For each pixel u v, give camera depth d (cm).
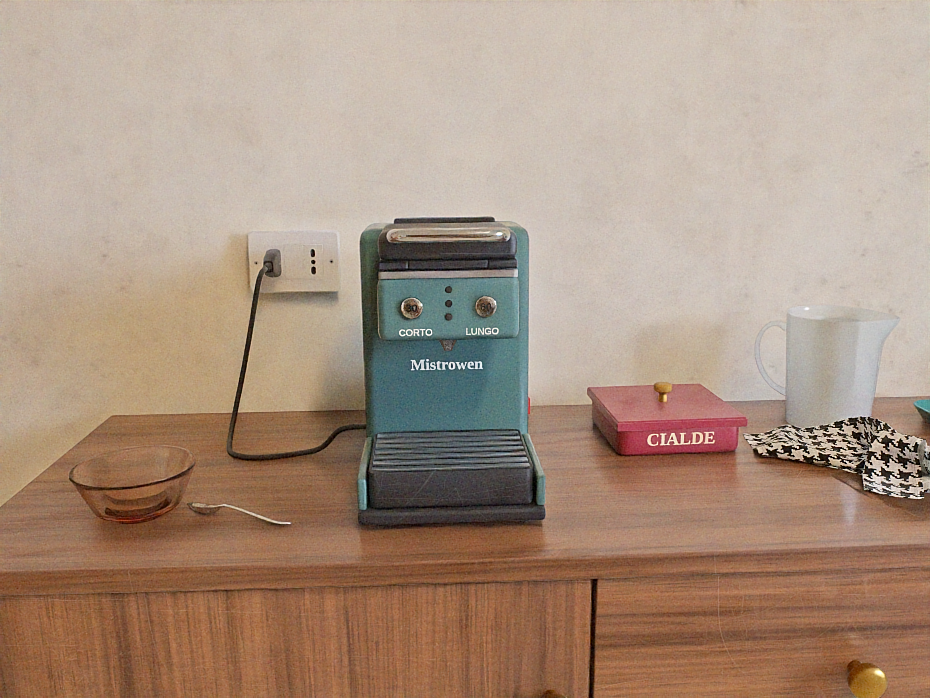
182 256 109.4
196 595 70.2
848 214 111.9
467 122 107.3
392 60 105.2
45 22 102.5
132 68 104.1
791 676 74.3
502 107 107.0
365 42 104.6
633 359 115.0
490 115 107.2
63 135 105.5
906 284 114.4
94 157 106.2
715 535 73.6
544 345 114.1
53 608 69.9
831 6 106.0
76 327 110.9
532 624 72.1
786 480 85.8
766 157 109.8
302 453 94.5
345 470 90.2
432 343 84.0
